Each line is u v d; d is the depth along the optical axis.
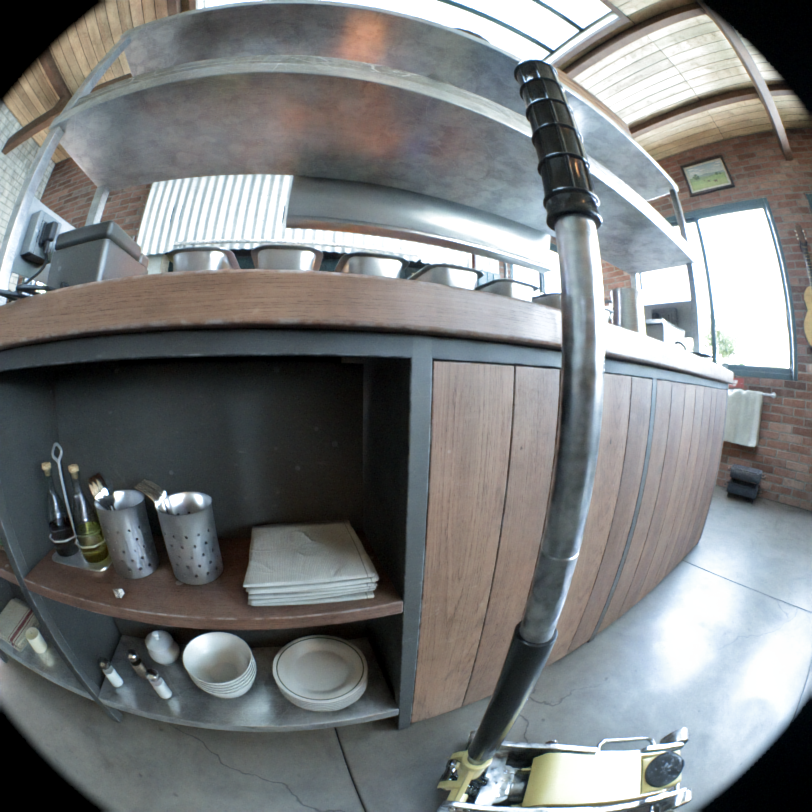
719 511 1.280
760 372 1.307
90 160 0.261
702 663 0.381
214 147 0.403
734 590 0.596
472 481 0.430
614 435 0.547
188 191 1.749
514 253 0.813
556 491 0.204
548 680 0.570
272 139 0.424
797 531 0.634
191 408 0.507
